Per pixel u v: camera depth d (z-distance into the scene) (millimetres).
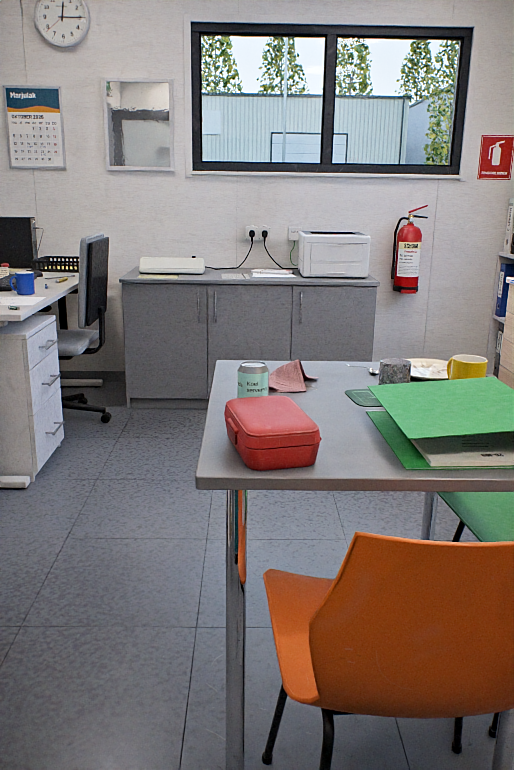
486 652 885
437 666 888
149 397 3729
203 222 4019
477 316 4205
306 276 3662
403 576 829
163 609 1986
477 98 3843
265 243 4059
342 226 4037
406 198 3995
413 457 1214
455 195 3994
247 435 1137
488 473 1156
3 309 2606
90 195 3966
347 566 837
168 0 3679
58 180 3940
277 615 1194
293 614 1208
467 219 4035
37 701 1625
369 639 874
